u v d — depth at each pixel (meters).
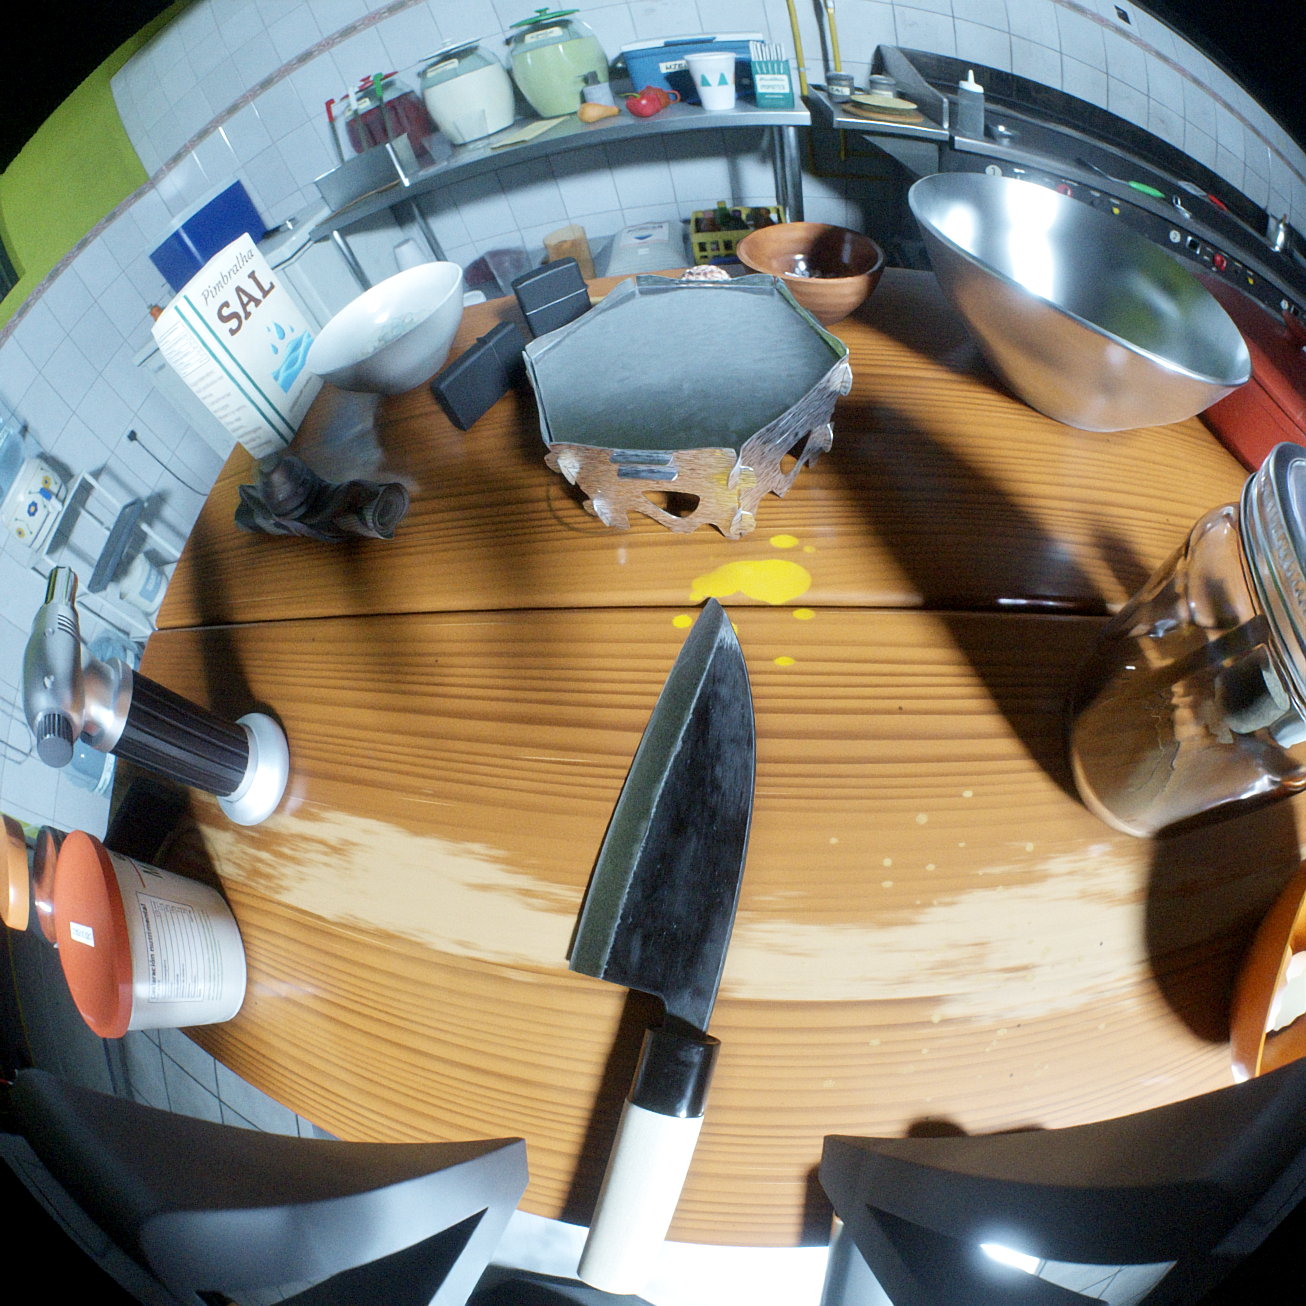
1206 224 0.565
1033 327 0.170
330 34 0.584
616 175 1.462
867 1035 0.159
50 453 0.975
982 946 0.163
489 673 0.235
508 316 0.346
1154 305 0.201
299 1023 0.186
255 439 0.329
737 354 0.202
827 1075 0.155
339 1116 0.166
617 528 0.252
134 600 1.396
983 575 0.215
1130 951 0.145
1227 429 0.203
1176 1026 0.124
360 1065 0.176
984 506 0.227
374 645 0.253
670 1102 0.144
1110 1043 0.132
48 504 0.884
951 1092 0.143
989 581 0.213
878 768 0.194
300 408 0.348
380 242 1.453
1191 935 0.138
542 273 0.256
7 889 0.105
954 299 0.209
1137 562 0.203
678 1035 0.160
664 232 1.458
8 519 0.734
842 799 0.193
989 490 0.230
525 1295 0.219
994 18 0.486
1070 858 0.167
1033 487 0.227
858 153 1.250
